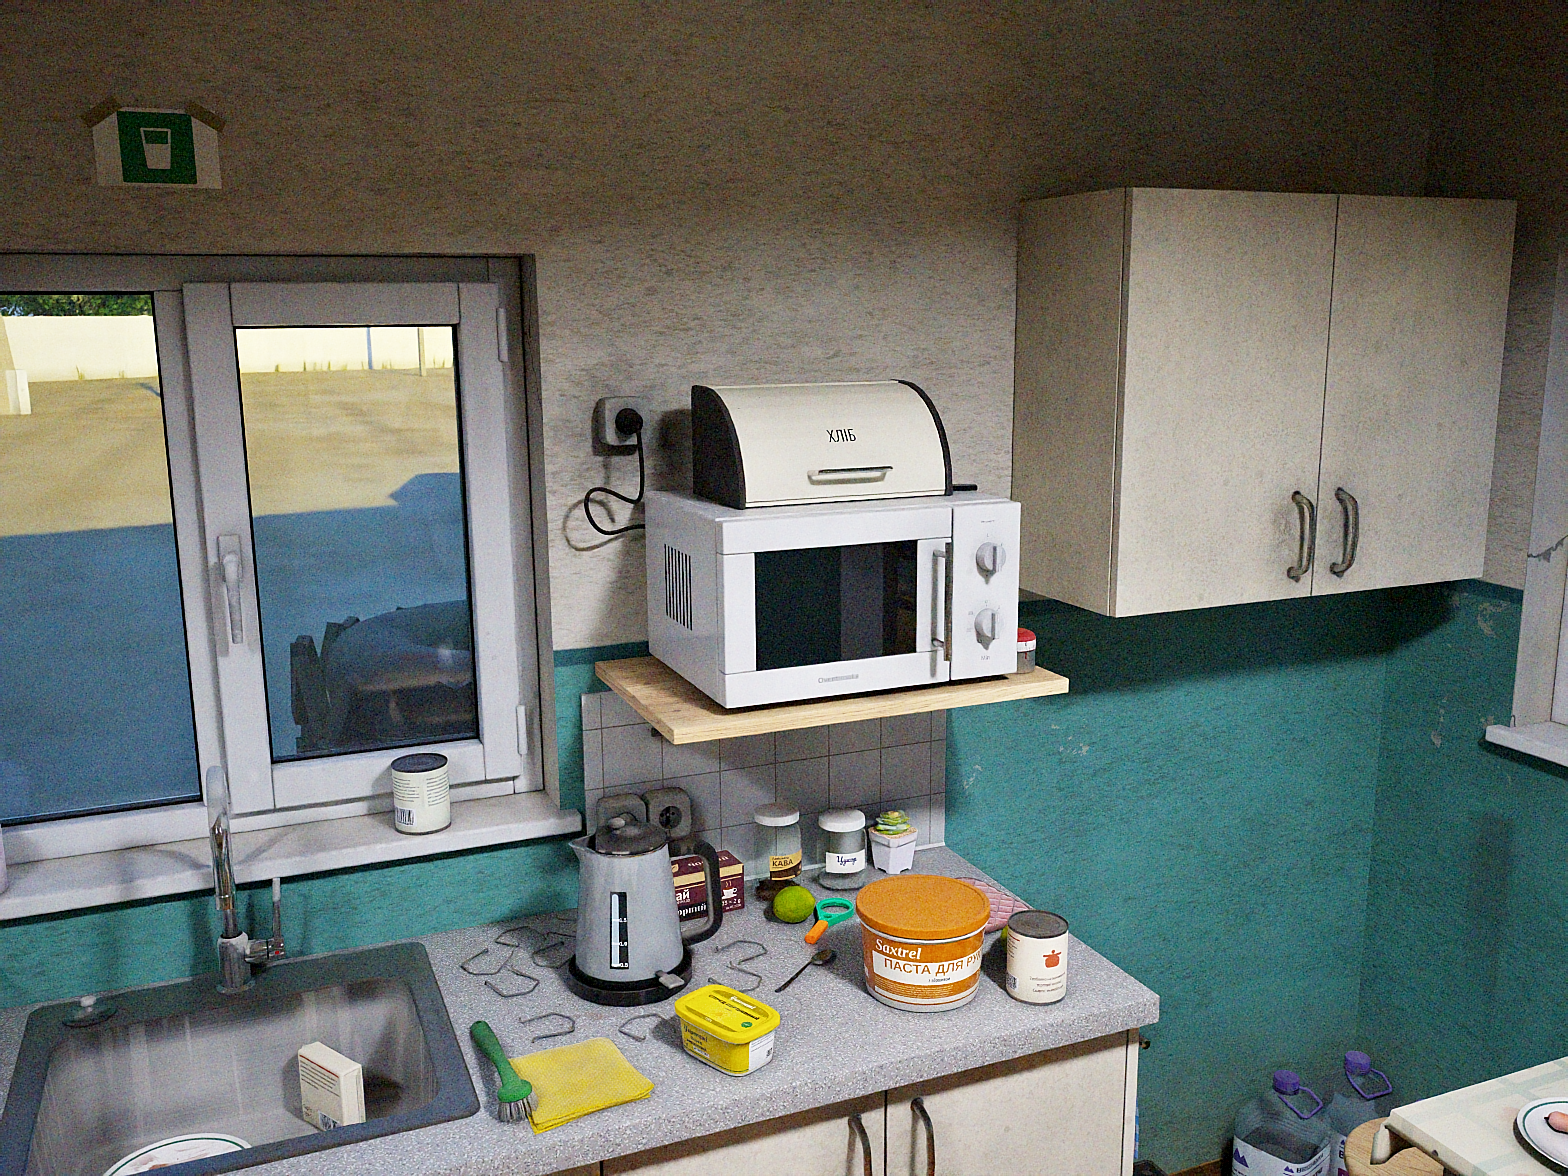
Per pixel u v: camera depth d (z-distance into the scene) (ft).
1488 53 8.133
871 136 7.133
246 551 6.560
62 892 6.173
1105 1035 6.338
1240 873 9.075
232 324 6.422
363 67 6.134
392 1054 6.536
